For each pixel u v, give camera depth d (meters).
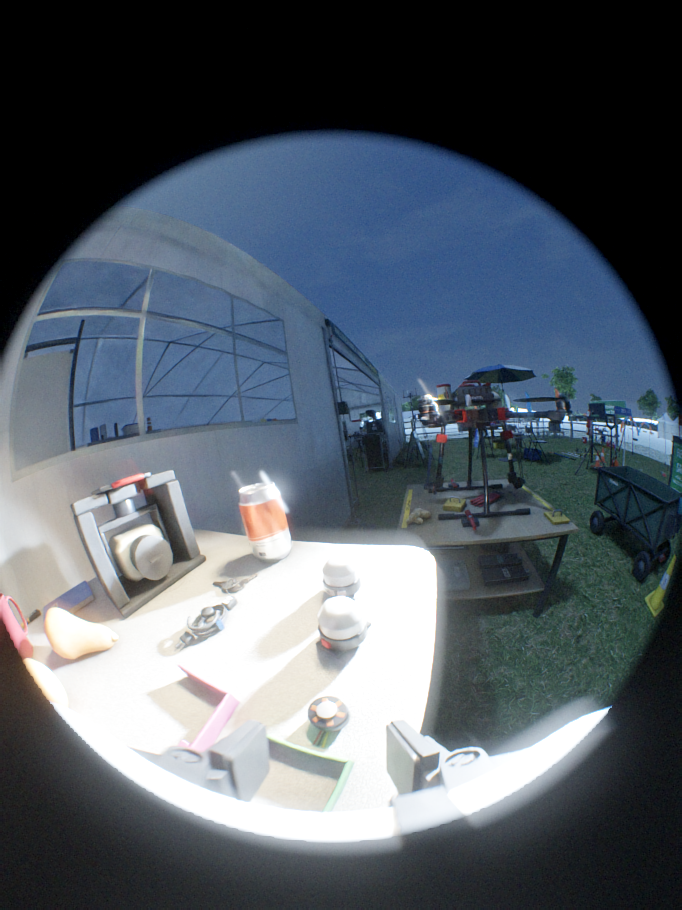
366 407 10.528
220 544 0.401
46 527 0.194
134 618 0.174
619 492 0.559
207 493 0.763
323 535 1.659
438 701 0.461
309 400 1.559
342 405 1.978
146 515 0.524
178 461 0.648
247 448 0.983
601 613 0.330
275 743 0.068
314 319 1.681
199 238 0.433
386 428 4.717
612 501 0.644
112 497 0.208
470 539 0.670
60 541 0.234
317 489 1.612
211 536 0.448
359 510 2.588
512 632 0.606
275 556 0.309
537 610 0.614
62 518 0.251
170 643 0.150
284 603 0.223
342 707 0.089
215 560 0.337
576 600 0.529
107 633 0.113
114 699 0.050
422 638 0.147
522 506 0.783
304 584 0.256
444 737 0.301
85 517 0.149
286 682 0.123
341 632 0.144
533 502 0.784
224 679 0.120
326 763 0.053
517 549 0.947
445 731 0.319
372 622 0.180
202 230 0.415
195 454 0.715
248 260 0.783
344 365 4.609
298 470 1.390
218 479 0.820
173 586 0.258
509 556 0.884
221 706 0.083
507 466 3.331
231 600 0.219
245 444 0.971
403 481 3.550
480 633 0.698
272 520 0.301
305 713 0.095
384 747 0.061
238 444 0.927
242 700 0.102
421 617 0.171
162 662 0.122
